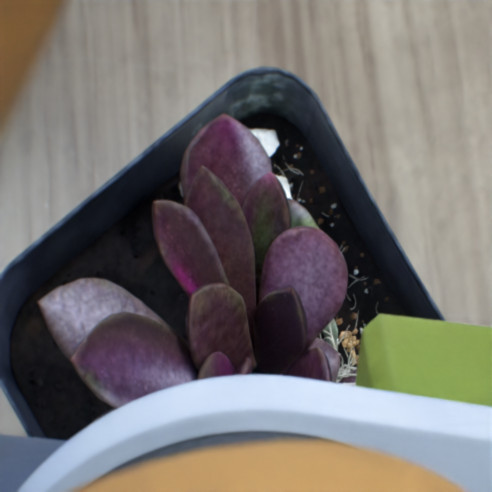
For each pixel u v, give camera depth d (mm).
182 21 266
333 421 108
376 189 265
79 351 177
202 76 265
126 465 107
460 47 271
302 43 268
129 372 182
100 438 109
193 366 193
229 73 266
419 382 117
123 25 265
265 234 199
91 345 178
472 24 272
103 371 179
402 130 267
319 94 267
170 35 266
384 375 118
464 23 272
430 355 121
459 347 123
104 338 179
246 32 267
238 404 107
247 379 111
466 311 263
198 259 190
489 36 272
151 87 264
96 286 187
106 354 179
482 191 267
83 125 262
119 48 265
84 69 263
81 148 261
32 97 261
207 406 108
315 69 267
